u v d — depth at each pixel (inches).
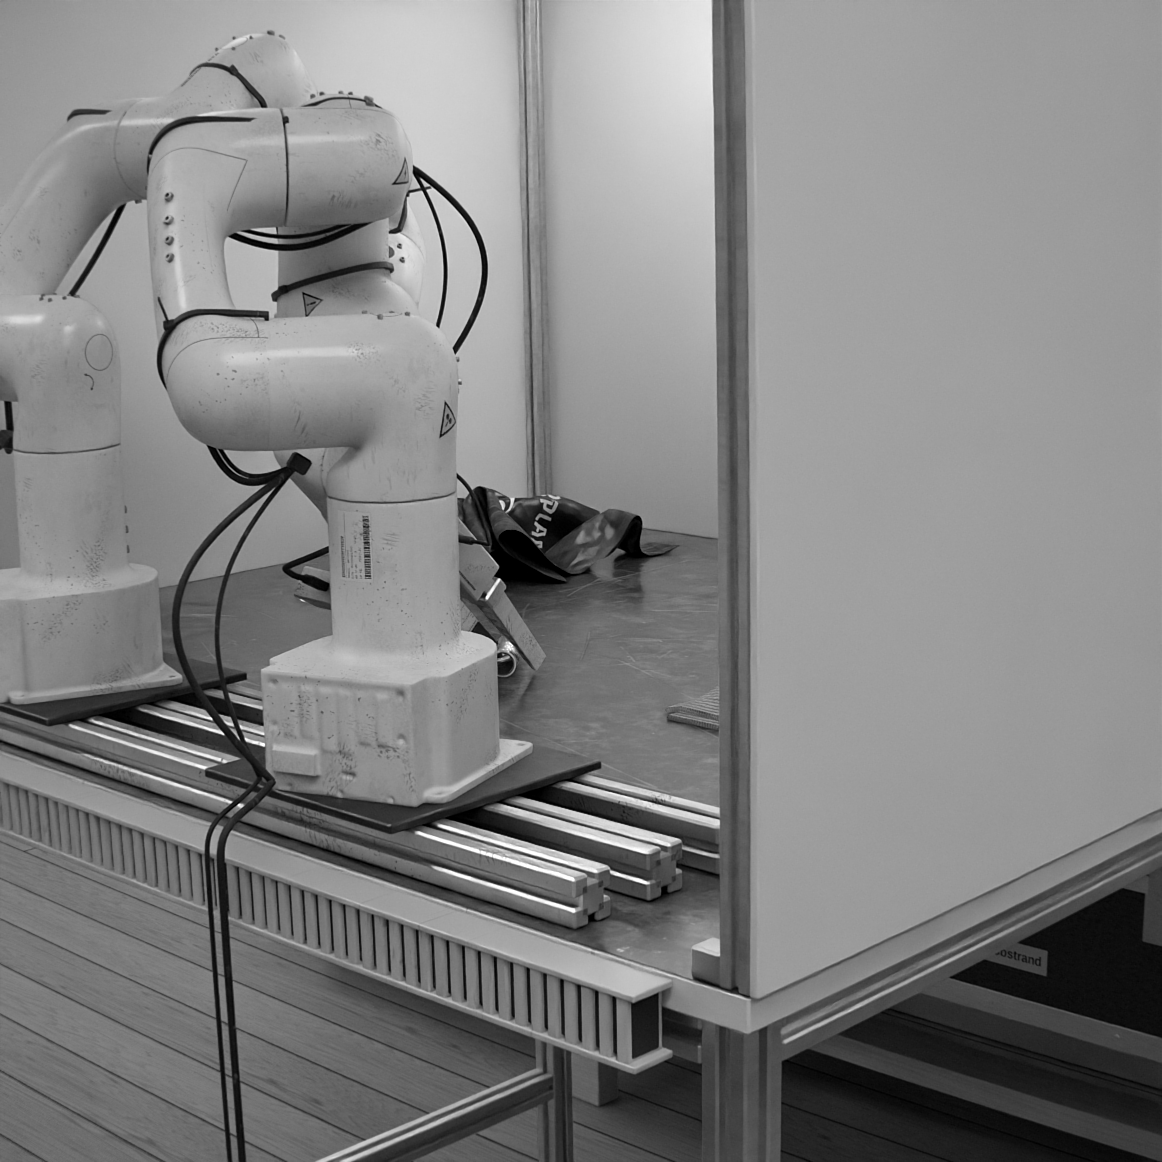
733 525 42.44
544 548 88.36
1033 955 96.17
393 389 52.07
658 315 92.52
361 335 52.15
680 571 85.83
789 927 44.17
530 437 97.76
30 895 152.47
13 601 61.71
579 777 54.93
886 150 43.32
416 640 53.35
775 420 41.81
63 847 58.68
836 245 42.52
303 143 56.51
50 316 61.86
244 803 55.62
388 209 57.92
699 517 92.74
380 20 88.85
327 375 51.66
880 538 44.72
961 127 45.09
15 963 139.62
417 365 52.29
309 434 52.24
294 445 52.60
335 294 60.95
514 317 96.50
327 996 134.18
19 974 137.74
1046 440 48.86
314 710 52.56
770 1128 45.71
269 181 56.41
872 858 45.96
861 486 44.04
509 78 94.44
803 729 43.65
